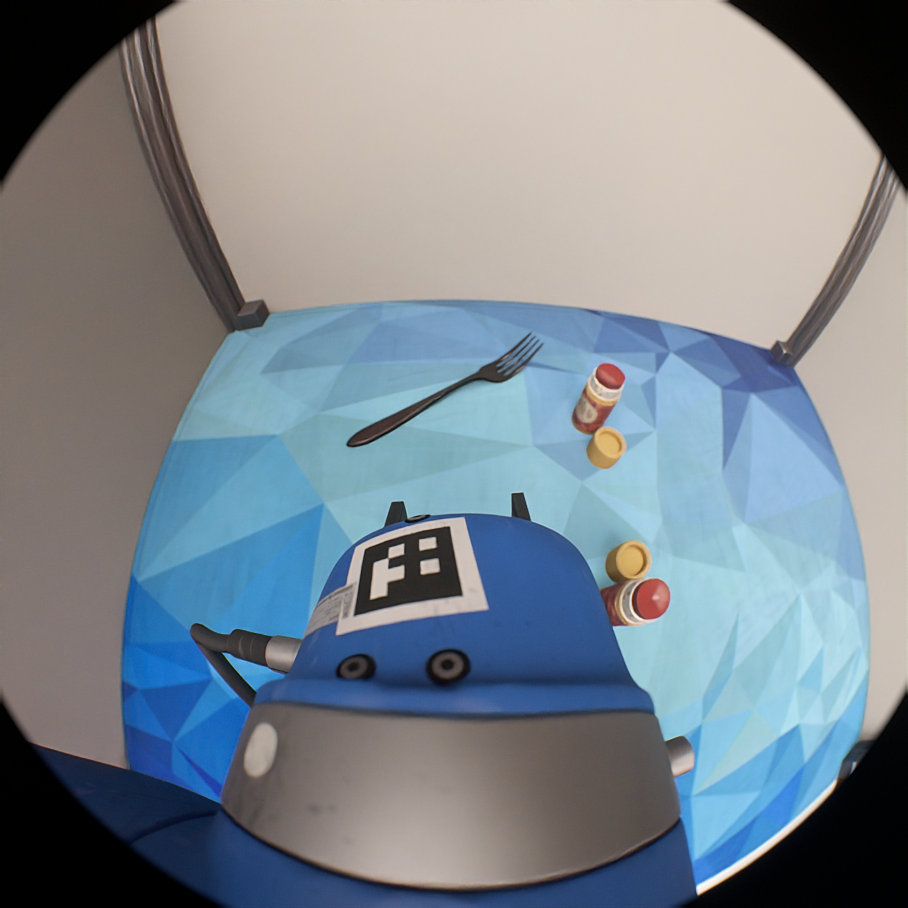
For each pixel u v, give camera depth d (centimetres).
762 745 8.6
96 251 11.6
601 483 23.0
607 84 12.1
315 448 25.1
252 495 22.9
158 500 22.3
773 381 29.2
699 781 8.9
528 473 23.6
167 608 17.3
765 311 27.6
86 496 14.3
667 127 13.9
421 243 28.6
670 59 7.5
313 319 34.1
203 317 29.0
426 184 22.9
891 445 11.7
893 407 11.1
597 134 16.7
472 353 30.1
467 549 6.4
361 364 29.8
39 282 6.7
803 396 28.1
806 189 11.0
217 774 10.1
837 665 9.3
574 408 26.6
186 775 9.0
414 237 27.9
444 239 28.1
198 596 18.2
